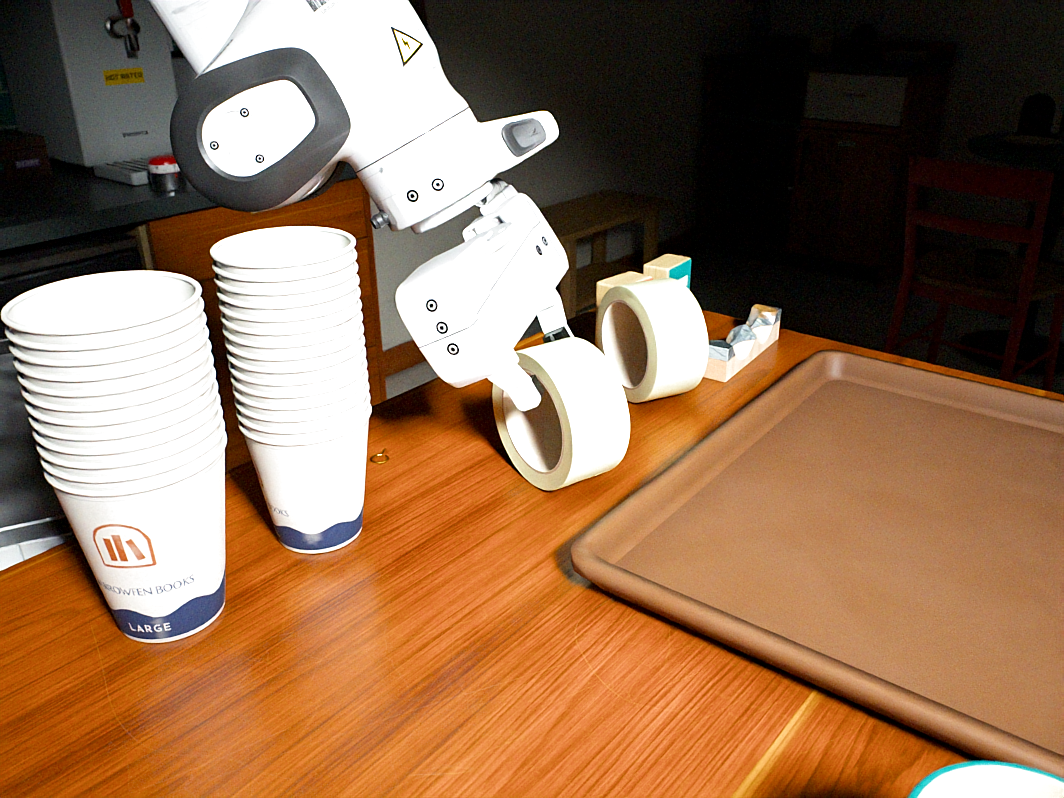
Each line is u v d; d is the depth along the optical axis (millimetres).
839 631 510
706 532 602
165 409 447
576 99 3514
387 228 2941
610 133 3744
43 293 473
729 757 432
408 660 497
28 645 512
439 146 567
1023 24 3677
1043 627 511
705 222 4448
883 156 3749
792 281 4031
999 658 488
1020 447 704
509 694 472
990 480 659
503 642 509
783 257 4244
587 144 3644
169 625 506
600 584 533
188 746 443
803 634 508
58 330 414
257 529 617
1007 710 454
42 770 430
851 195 3889
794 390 780
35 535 672
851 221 3927
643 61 3789
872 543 588
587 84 3542
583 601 542
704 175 4318
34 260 1558
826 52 4013
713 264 4282
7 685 483
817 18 4193
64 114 1823
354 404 552
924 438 720
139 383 435
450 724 454
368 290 2150
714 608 497
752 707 462
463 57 2999
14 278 1537
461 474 682
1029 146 2889
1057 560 569
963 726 417
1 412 839
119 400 434
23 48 1844
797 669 463
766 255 4297
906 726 449
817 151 3922
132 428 442
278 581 563
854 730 447
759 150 4562
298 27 542
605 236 3744
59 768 431
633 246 4109
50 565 582
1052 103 2977
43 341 419
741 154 4548
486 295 587
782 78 4365
